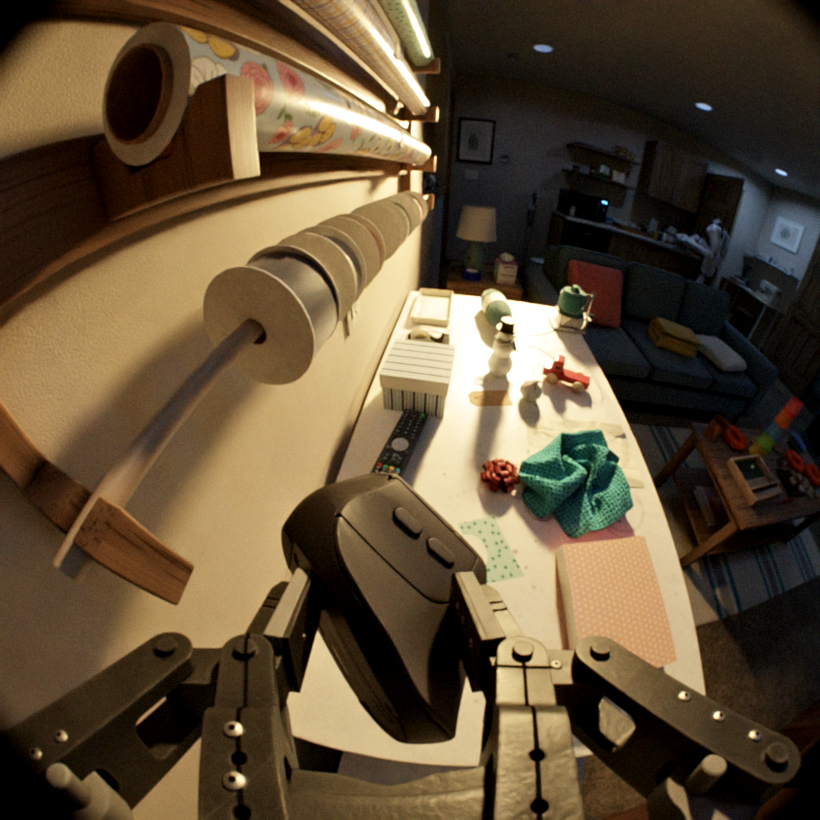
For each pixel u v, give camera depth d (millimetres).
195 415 186
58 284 70
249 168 78
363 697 81
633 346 1579
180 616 150
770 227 2204
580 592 320
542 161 2761
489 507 455
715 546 812
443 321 873
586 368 760
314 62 183
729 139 1550
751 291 2605
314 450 422
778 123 733
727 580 858
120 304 111
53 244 55
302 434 379
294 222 282
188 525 175
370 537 102
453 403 635
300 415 369
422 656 75
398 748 200
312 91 114
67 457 84
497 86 2249
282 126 110
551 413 622
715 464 889
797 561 788
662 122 2046
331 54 202
